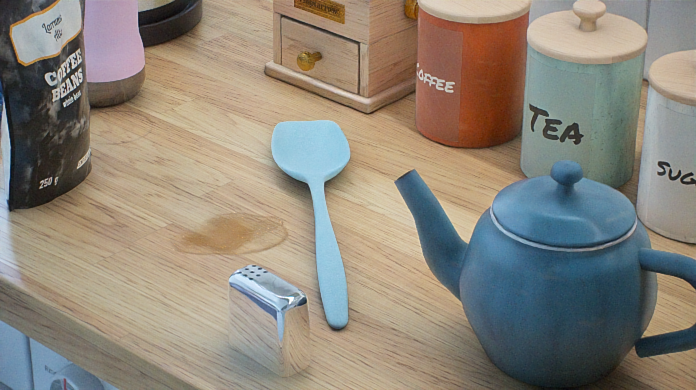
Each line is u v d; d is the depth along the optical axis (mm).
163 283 1199
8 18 1226
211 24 1631
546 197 1060
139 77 1463
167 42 1590
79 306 1171
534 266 1036
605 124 1297
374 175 1351
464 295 1083
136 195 1317
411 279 1207
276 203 1307
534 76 1305
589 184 1079
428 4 1357
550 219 1042
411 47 1477
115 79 1442
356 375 1098
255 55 1564
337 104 1470
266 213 1293
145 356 1116
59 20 1270
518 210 1055
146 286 1195
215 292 1189
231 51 1572
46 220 1280
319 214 1256
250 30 1618
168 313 1164
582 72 1275
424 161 1374
